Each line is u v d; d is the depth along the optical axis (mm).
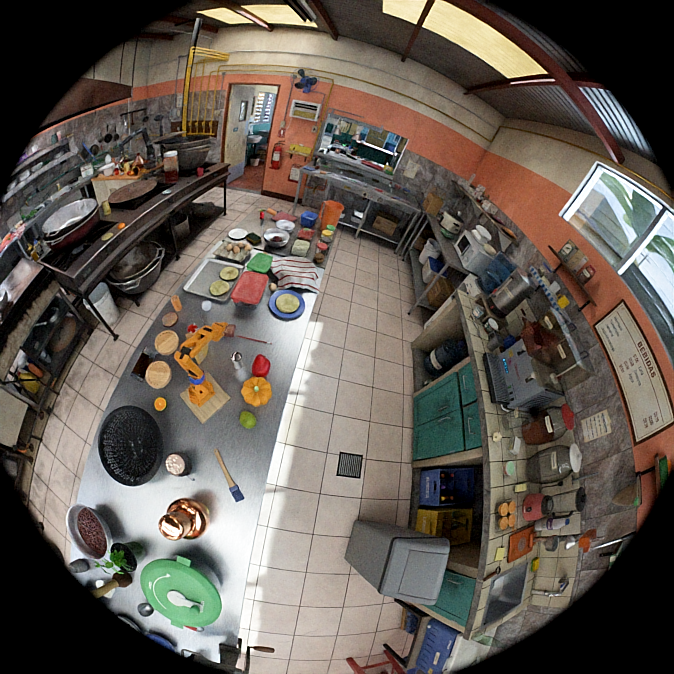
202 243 2465
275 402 841
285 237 1452
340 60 1640
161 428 629
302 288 1233
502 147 1942
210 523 503
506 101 1287
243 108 2965
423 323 2741
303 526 1194
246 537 514
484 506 802
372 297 2729
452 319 1948
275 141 2772
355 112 2315
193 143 1644
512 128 1646
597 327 826
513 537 633
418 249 3404
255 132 3979
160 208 1537
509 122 1709
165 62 1174
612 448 508
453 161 2635
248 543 502
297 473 1422
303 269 1220
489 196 2142
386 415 1894
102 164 1644
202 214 2492
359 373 2069
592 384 798
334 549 1130
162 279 1987
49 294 773
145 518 412
